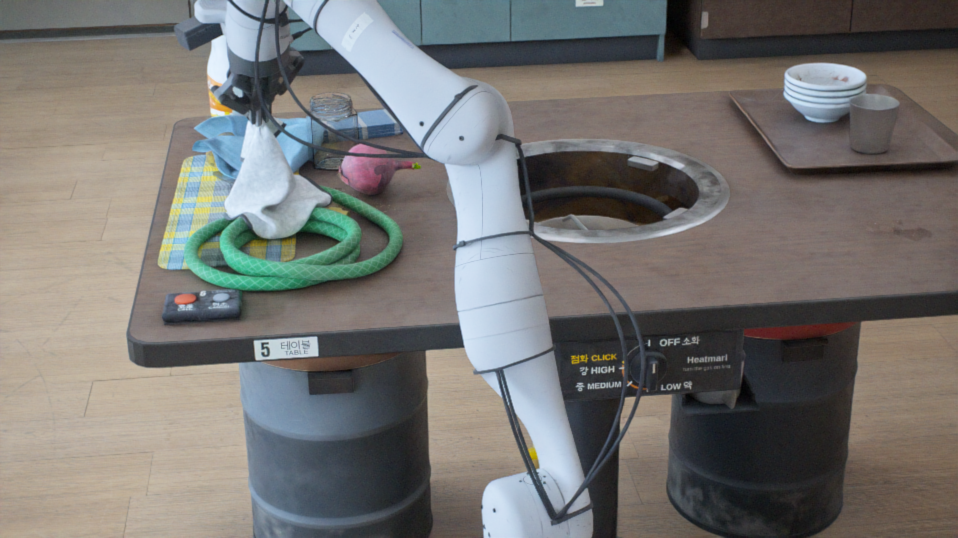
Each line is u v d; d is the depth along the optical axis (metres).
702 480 2.464
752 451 2.390
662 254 1.804
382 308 1.674
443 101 1.462
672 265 1.773
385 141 2.200
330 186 2.031
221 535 2.500
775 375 2.325
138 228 3.754
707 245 1.827
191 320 1.644
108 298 3.372
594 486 2.162
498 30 4.932
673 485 2.553
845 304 1.684
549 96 4.725
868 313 1.693
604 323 1.656
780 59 5.077
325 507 2.325
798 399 2.343
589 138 2.201
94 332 3.213
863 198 1.965
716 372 1.710
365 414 2.268
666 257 1.795
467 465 2.694
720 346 1.696
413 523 2.421
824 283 1.721
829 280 1.728
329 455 2.284
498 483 1.485
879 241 1.832
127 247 3.643
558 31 4.959
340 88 4.833
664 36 5.367
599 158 2.164
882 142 2.103
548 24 4.944
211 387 2.979
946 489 2.602
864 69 4.955
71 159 4.238
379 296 1.703
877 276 1.737
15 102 4.739
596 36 4.982
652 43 5.069
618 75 4.929
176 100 4.736
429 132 1.467
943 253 1.796
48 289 3.422
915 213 1.915
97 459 2.731
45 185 4.044
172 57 5.195
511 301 1.474
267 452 2.326
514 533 1.456
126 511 2.570
